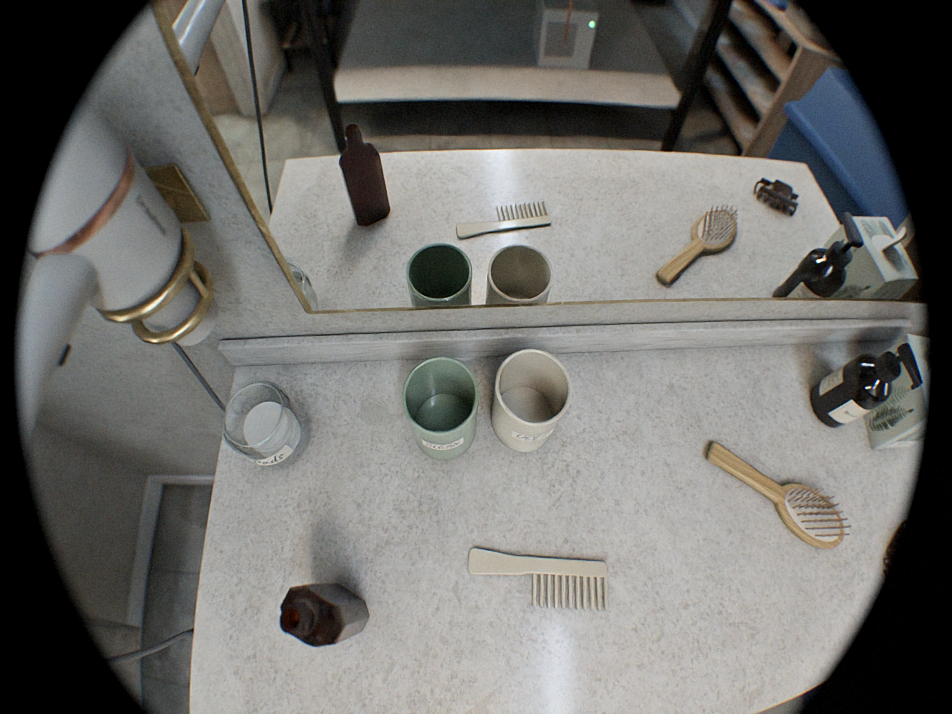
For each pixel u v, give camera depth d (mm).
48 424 784
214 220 351
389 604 438
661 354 576
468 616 435
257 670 403
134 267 237
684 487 496
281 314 485
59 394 648
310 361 555
